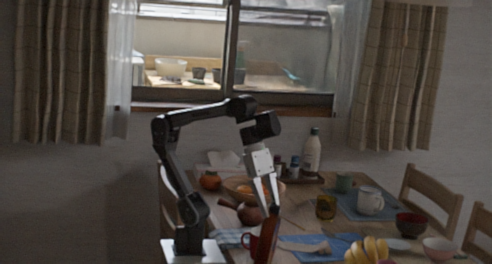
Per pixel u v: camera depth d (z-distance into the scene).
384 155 3.624
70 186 3.285
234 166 3.255
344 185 3.159
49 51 2.986
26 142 3.191
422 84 3.426
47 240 3.321
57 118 3.066
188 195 2.404
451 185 3.758
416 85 3.479
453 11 3.523
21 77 3.000
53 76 3.068
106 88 3.070
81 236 3.354
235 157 3.250
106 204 3.345
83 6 2.978
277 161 3.247
